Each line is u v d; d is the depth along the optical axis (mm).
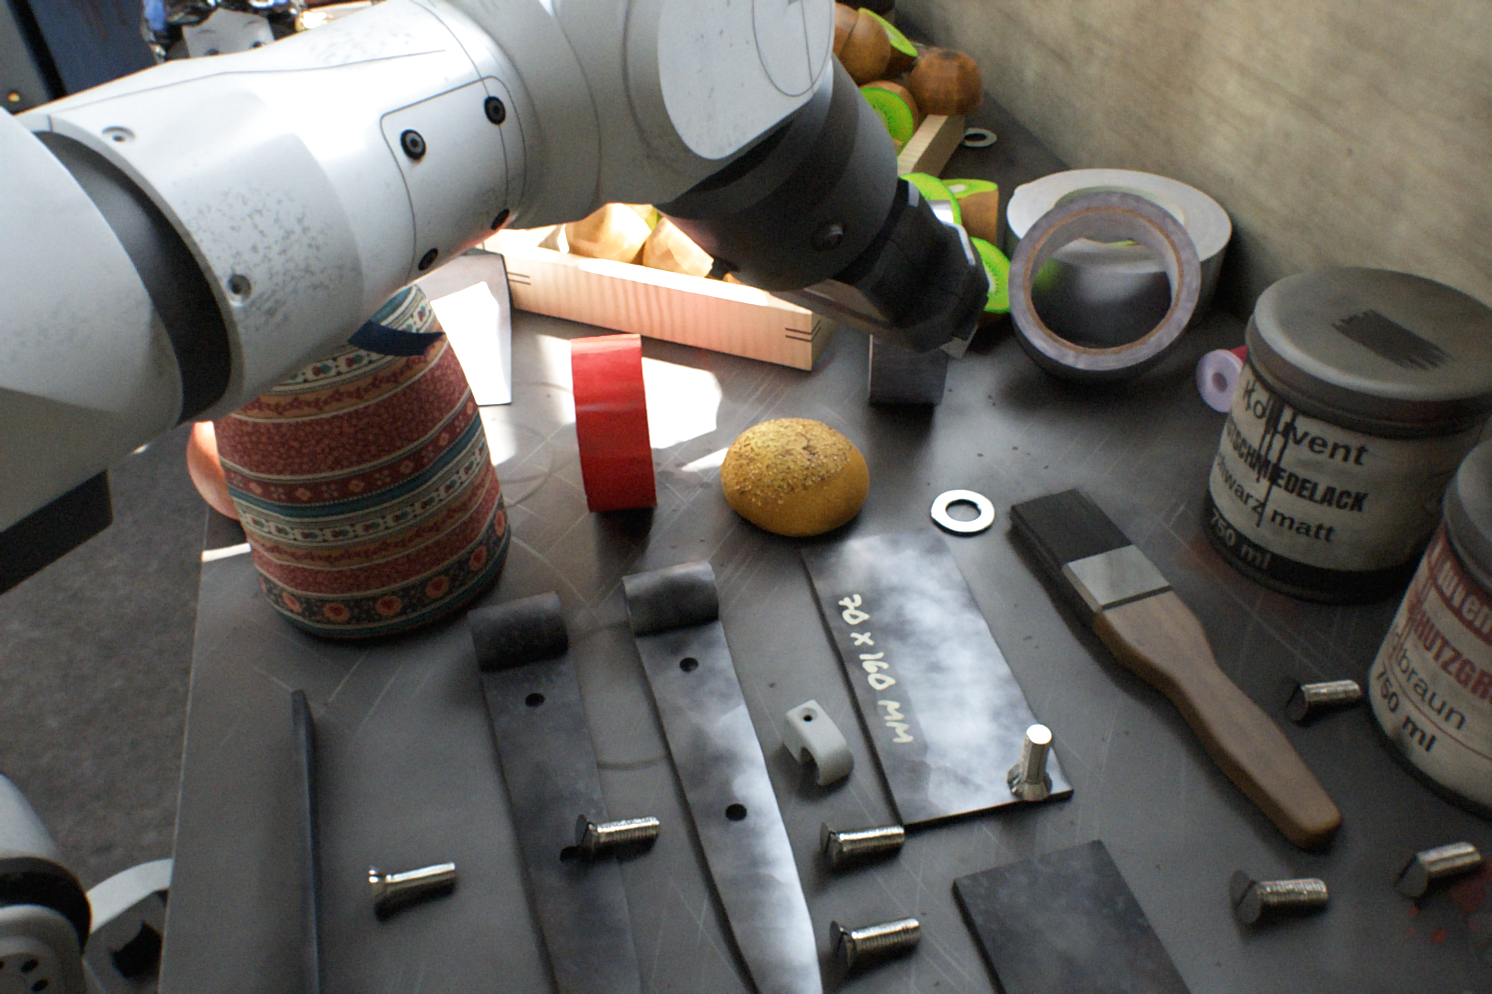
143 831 1546
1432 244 593
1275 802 458
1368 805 473
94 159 239
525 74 314
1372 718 499
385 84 286
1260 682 520
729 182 429
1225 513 566
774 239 453
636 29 316
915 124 844
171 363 247
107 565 1924
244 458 486
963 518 605
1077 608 548
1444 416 481
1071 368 660
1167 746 496
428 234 298
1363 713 506
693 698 516
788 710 516
